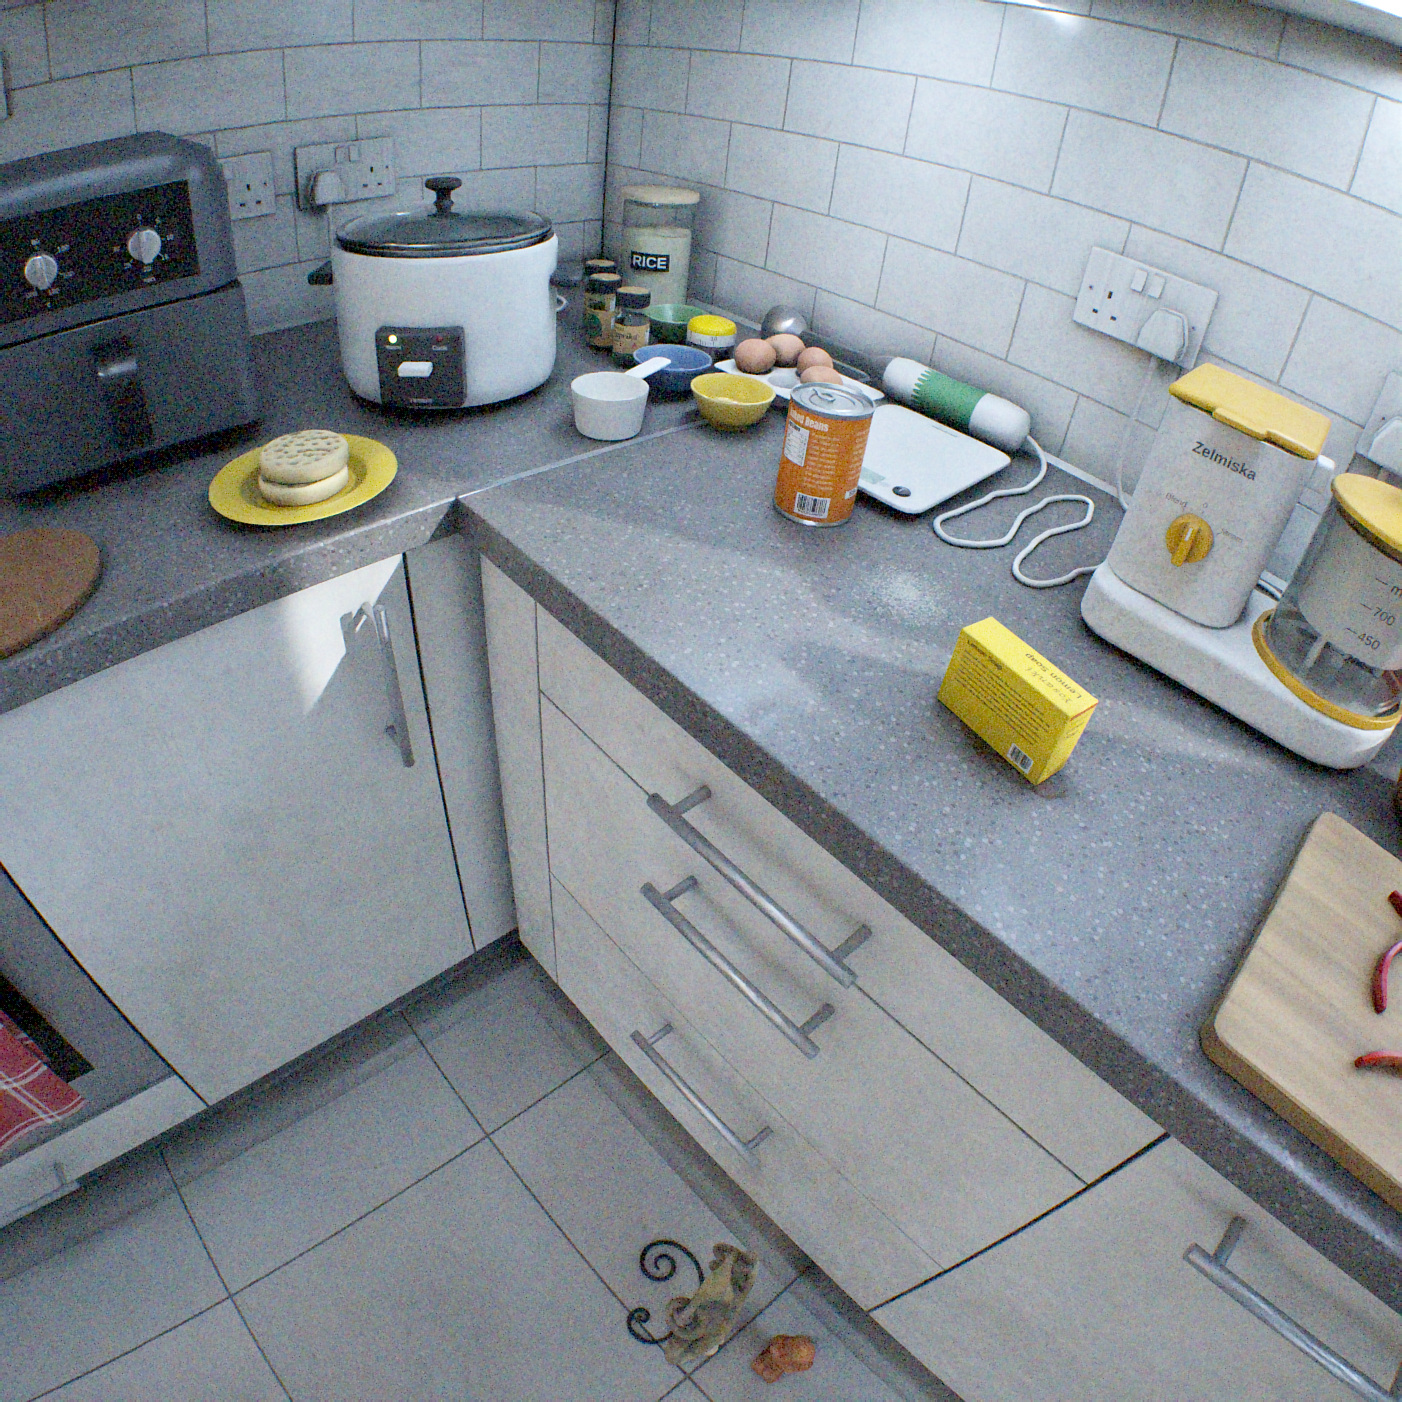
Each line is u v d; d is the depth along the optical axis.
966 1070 0.514
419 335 0.761
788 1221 0.885
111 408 0.600
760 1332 0.922
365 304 0.760
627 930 0.862
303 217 0.991
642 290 0.951
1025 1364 0.609
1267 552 0.538
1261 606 0.622
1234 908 0.440
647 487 0.759
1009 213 0.823
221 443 0.774
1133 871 0.459
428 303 0.752
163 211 0.587
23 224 0.510
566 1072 1.202
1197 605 0.577
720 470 0.799
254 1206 0.963
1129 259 0.740
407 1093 1.140
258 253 0.977
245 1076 0.959
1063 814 0.492
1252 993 0.374
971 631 0.524
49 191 0.517
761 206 1.074
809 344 1.052
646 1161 1.105
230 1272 0.882
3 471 0.614
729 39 0.980
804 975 0.623
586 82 1.147
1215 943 0.420
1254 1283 0.370
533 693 0.800
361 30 0.884
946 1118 0.553
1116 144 0.700
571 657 0.708
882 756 0.519
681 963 0.791
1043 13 0.683
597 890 0.880
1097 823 0.488
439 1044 1.210
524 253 0.773
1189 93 0.621
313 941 0.923
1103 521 0.812
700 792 0.616
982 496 0.819
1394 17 0.296
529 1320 0.908
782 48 0.930
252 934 0.844
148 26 0.705
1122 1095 0.386
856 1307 0.953
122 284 0.598
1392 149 0.506
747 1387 0.862
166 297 0.633
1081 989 0.396
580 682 0.713
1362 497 0.479
